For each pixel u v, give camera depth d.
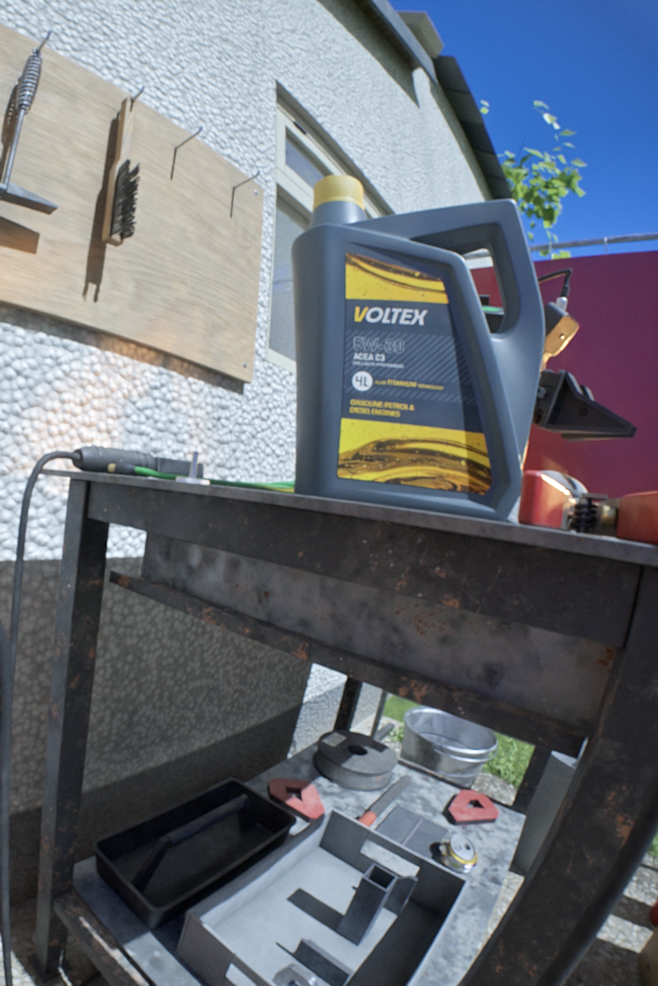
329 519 0.278
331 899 0.555
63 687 0.531
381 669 0.280
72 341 0.649
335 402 0.321
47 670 0.709
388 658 0.294
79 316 0.627
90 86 0.559
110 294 0.651
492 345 0.257
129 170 0.558
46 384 0.636
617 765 0.133
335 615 0.331
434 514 0.195
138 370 0.729
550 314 0.338
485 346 0.259
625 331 0.818
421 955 0.429
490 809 0.728
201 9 0.672
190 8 0.655
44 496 0.664
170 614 0.856
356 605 0.318
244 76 0.773
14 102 0.500
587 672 0.188
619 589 0.146
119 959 0.468
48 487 0.665
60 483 0.676
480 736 1.059
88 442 0.694
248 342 0.850
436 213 0.269
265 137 0.836
